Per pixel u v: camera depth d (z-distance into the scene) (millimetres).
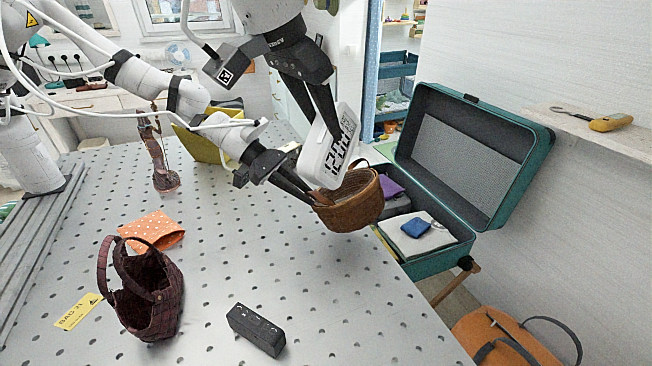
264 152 663
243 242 788
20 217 807
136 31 2492
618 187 838
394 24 3100
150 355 547
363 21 2257
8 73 607
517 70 1034
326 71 341
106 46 555
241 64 320
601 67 815
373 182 657
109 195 955
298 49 334
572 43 865
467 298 1524
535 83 987
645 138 708
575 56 865
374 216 671
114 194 960
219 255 745
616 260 882
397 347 557
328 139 439
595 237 921
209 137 638
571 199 962
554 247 1049
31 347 559
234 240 788
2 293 617
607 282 917
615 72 789
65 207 880
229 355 546
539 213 1074
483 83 1172
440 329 585
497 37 1076
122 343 565
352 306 627
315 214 874
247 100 3153
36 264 703
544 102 918
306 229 822
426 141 1452
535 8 937
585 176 910
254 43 327
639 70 745
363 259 733
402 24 3134
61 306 630
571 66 880
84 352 551
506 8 1022
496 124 1116
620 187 834
